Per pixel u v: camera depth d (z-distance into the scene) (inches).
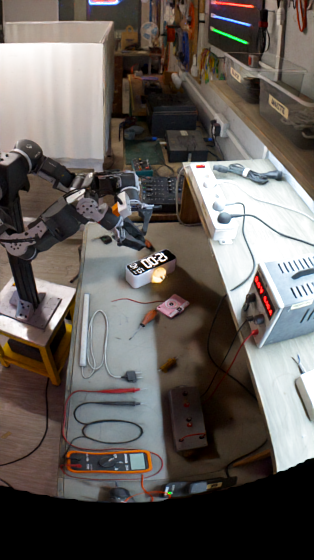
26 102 78.04
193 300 37.60
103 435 18.17
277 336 18.82
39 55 74.87
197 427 17.81
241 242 32.97
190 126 89.31
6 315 45.50
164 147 80.84
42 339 41.76
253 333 19.72
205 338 31.14
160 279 40.64
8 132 79.91
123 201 33.74
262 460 10.99
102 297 38.55
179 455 14.88
